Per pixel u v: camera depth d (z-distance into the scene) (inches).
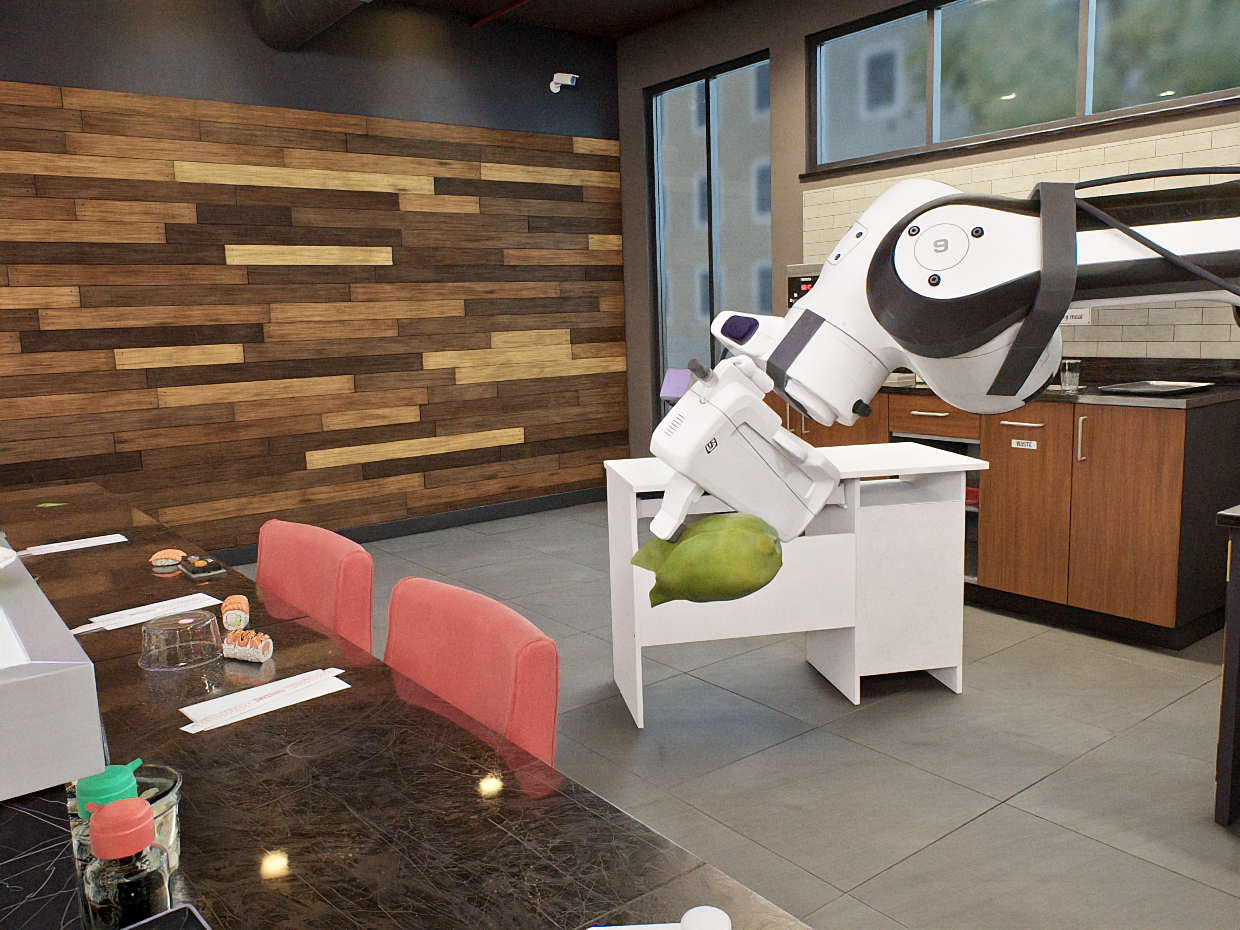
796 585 117.62
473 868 37.11
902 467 114.89
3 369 175.24
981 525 154.80
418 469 226.84
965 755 107.00
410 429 224.68
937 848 89.01
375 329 217.25
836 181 198.77
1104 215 21.24
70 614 72.38
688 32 227.66
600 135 248.54
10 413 176.61
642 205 248.01
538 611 164.68
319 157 205.98
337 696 54.67
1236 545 87.52
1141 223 21.19
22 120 173.32
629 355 259.37
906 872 85.43
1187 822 91.92
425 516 228.33
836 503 119.35
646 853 37.72
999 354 23.65
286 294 204.57
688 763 107.42
